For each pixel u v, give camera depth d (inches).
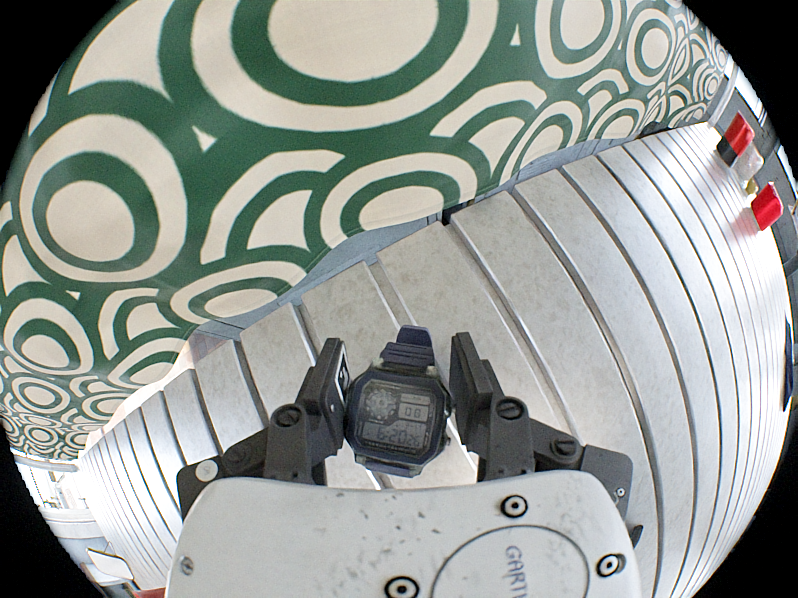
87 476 6.08
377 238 21.83
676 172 6.35
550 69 3.44
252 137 3.11
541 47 2.72
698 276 5.31
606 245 6.10
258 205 4.19
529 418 2.74
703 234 5.56
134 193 2.16
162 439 6.26
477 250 6.52
